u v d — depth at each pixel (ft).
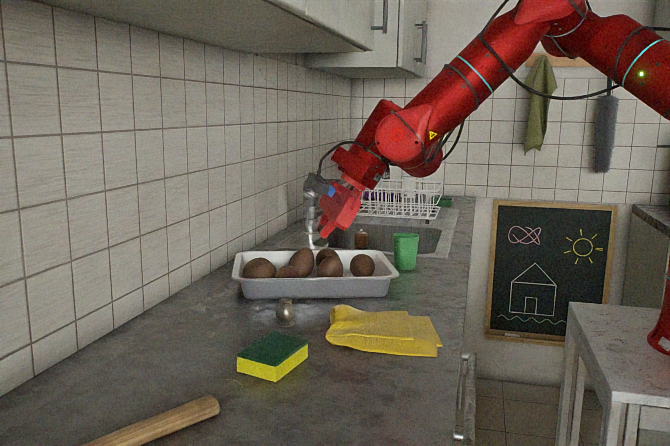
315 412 2.607
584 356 3.528
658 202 8.600
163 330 3.534
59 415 2.551
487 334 9.407
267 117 5.818
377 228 6.850
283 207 6.466
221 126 4.808
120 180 3.502
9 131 2.658
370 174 4.336
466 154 9.121
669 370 3.050
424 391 2.816
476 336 9.649
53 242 2.979
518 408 8.771
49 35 2.863
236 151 5.133
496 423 8.341
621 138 8.559
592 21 3.719
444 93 3.816
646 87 3.447
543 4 3.587
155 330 3.532
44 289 2.937
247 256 4.761
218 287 4.390
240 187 5.268
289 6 2.843
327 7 3.477
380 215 7.049
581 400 4.120
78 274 3.182
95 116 3.240
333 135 8.438
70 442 2.348
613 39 3.550
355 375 2.974
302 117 6.942
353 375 2.974
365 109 9.362
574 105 8.626
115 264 3.505
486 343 9.632
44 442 2.346
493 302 9.445
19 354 2.800
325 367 3.061
